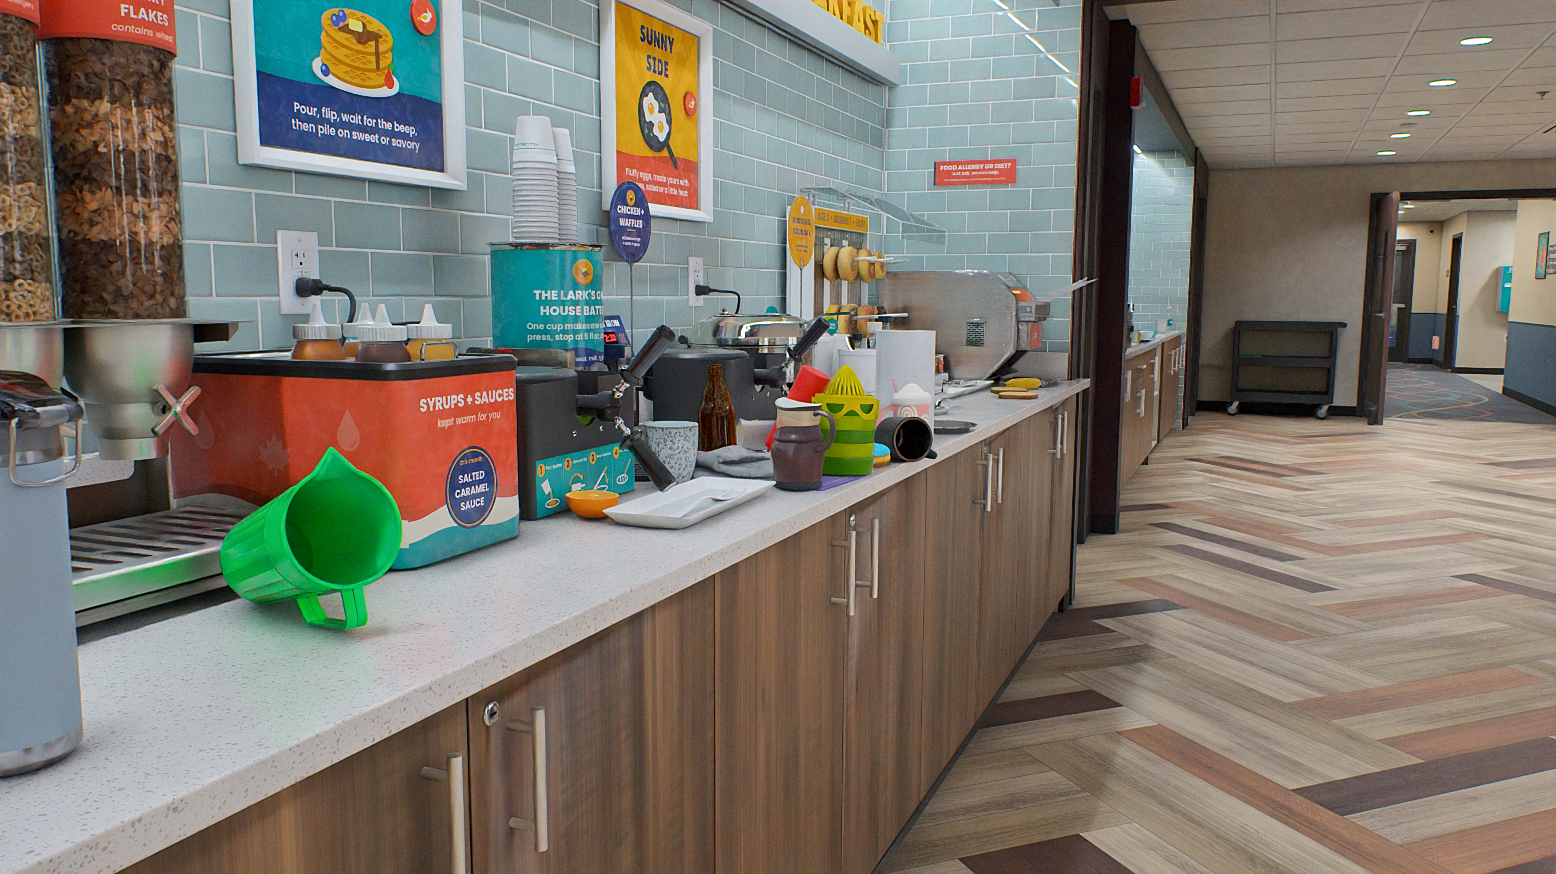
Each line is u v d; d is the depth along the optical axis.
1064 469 4.028
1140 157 10.043
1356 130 8.799
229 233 1.652
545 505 1.590
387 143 1.918
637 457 1.639
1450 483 7.325
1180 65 6.334
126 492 1.337
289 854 0.839
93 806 0.698
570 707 1.176
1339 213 11.195
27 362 1.076
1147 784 2.803
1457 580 4.829
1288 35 5.587
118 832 0.677
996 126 4.187
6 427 0.712
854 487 1.869
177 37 1.558
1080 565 5.059
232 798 0.752
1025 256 4.200
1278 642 3.954
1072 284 3.782
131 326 1.183
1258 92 7.168
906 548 2.270
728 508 1.644
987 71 4.178
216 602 1.155
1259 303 11.559
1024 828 2.568
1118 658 3.771
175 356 1.221
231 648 1.007
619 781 1.277
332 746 0.832
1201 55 6.064
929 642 2.469
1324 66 6.339
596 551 1.390
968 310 3.863
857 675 2.029
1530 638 4.016
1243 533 5.756
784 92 3.460
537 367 1.775
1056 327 4.186
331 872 0.879
